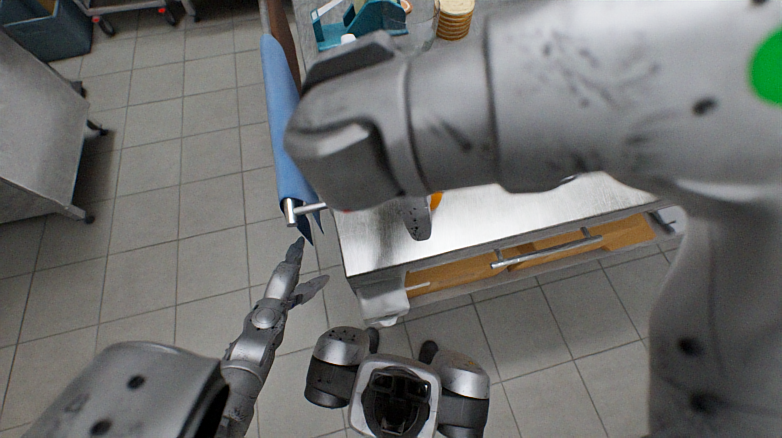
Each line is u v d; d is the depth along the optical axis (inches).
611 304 48.80
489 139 4.03
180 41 74.00
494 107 3.74
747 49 2.88
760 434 3.42
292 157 5.04
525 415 42.56
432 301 39.67
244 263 51.35
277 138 18.32
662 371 4.44
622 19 3.20
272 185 57.58
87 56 71.74
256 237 53.27
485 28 3.97
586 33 3.32
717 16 2.94
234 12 78.63
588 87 3.36
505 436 41.55
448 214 15.90
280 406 42.89
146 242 52.82
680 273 4.49
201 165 59.37
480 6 23.03
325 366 19.56
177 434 4.69
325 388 19.14
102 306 48.39
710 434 3.81
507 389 43.86
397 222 15.70
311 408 42.81
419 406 14.93
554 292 49.55
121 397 5.09
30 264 51.15
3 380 44.09
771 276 3.38
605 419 42.40
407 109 4.37
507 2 23.24
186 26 76.29
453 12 19.80
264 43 21.65
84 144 61.32
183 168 59.07
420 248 15.13
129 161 59.68
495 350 45.96
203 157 60.14
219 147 61.14
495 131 3.85
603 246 42.49
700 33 2.98
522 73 3.56
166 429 4.69
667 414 4.46
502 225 15.65
